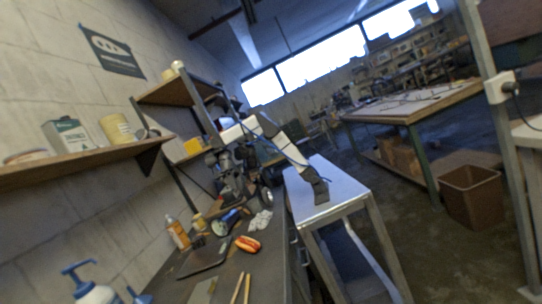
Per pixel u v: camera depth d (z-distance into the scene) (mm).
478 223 1237
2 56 666
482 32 636
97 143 912
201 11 2935
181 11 2734
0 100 614
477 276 1033
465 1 622
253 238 795
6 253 489
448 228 1403
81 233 690
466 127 2661
